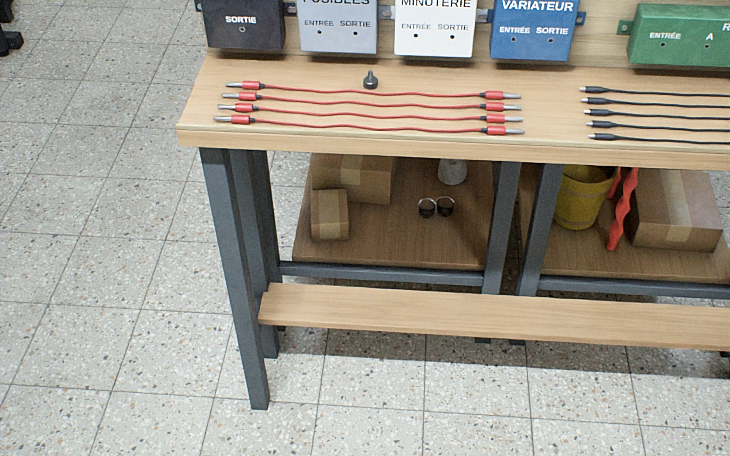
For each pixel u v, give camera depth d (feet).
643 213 6.079
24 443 5.964
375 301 5.818
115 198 7.867
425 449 5.911
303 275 6.196
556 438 5.968
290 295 5.863
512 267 7.188
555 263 6.072
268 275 5.888
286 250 7.354
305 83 4.383
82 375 6.390
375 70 4.469
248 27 4.313
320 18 4.240
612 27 4.296
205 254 7.324
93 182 8.038
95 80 9.303
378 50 4.512
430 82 4.383
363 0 4.145
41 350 6.567
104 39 9.930
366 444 5.942
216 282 7.083
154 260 7.274
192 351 6.553
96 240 7.458
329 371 6.407
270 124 4.126
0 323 6.770
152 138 8.533
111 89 9.172
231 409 6.163
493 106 4.166
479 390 6.270
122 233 7.524
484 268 6.049
